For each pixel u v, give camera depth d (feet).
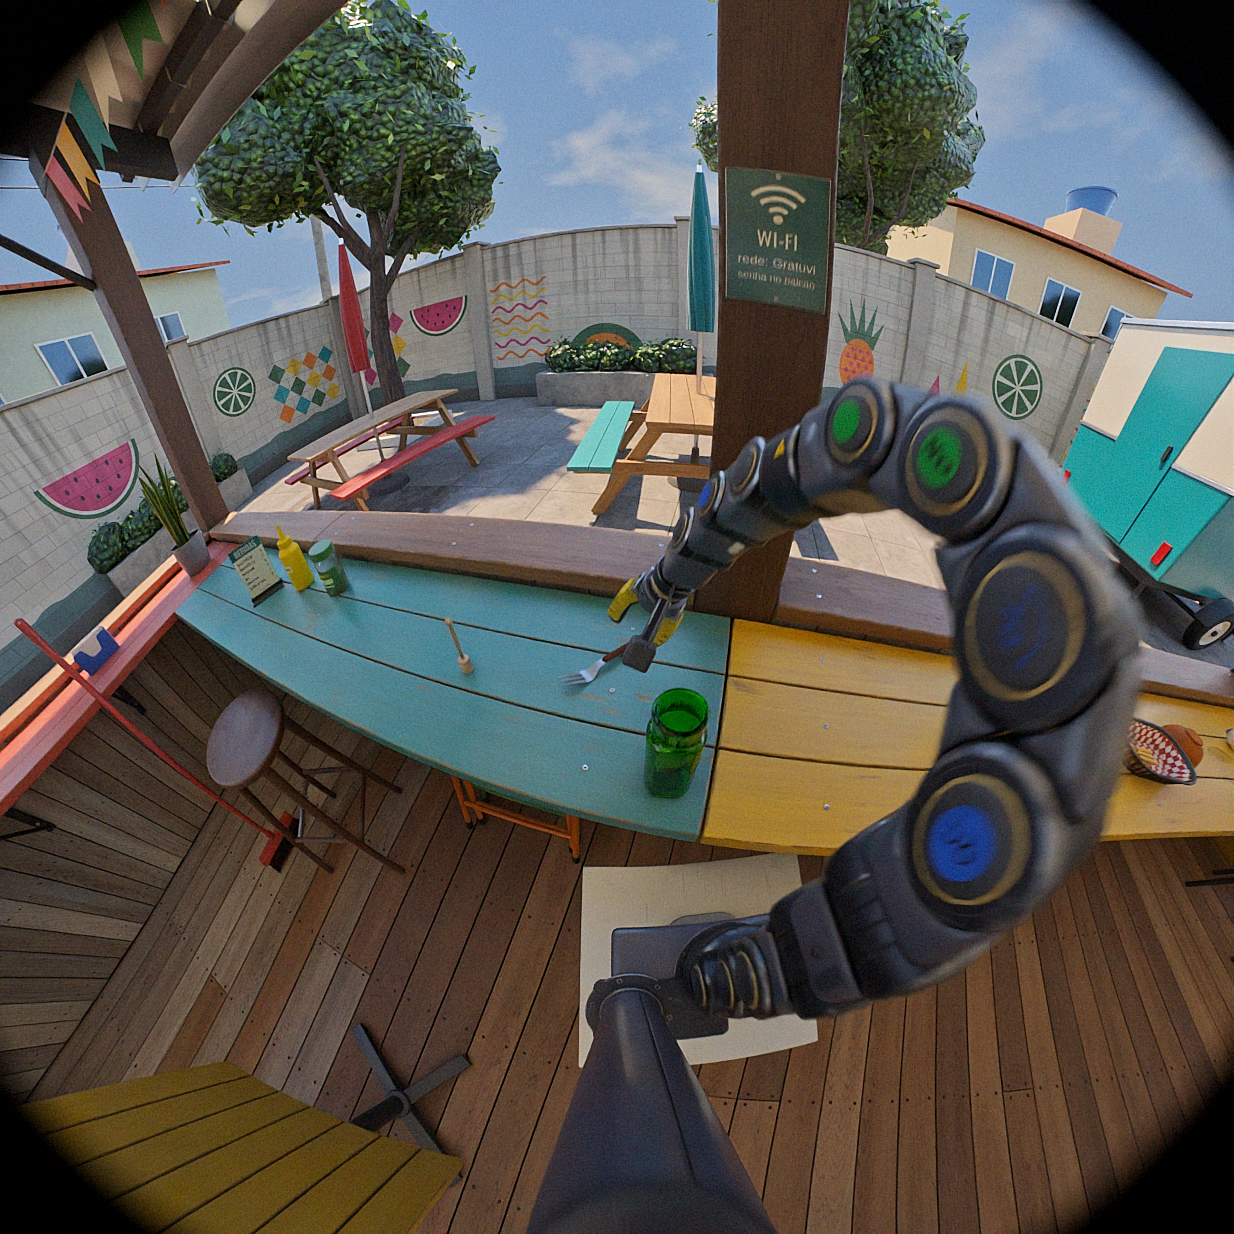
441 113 5.979
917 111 4.870
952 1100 1.181
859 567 7.725
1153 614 5.863
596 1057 0.313
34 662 4.952
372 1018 2.246
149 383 2.122
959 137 6.226
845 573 2.313
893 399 0.365
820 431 0.532
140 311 1.671
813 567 2.359
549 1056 2.216
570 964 3.059
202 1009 1.655
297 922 2.895
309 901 3.155
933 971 0.192
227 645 2.217
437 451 13.726
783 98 0.530
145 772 2.651
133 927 1.909
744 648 2.120
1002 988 1.796
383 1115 1.270
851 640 2.117
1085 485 7.030
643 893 1.646
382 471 8.827
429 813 4.347
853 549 8.221
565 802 1.544
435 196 9.221
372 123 5.076
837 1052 1.917
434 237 11.935
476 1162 1.265
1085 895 2.089
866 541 8.482
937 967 0.192
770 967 0.443
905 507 0.352
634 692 1.947
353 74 3.803
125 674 1.999
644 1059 0.270
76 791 1.691
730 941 0.848
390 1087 1.634
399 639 2.243
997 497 0.228
